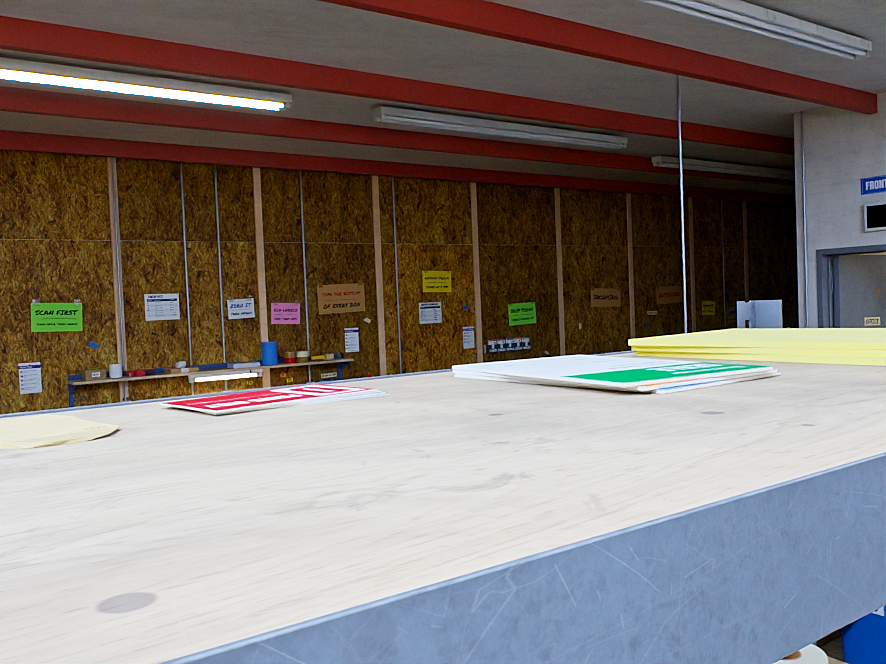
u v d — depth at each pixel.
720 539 0.234
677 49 4.384
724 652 0.235
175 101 5.100
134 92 4.478
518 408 0.467
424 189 8.133
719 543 0.234
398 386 0.619
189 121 5.243
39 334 6.073
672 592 0.221
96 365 6.311
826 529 0.268
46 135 5.843
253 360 7.072
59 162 6.150
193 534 0.230
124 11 3.554
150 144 6.275
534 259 9.012
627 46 4.148
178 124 5.201
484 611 0.182
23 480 0.317
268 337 7.153
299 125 5.701
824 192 6.023
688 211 10.608
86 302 6.266
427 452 0.341
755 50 4.516
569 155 7.261
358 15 3.720
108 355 6.363
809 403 0.440
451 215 8.333
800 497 0.259
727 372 0.545
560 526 0.223
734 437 0.347
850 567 0.277
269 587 0.184
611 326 9.751
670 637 0.221
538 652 0.192
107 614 0.171
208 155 6.546
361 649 0.164
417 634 0.172
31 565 0.207
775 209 11.789
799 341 0.685
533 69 4.712
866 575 0.284
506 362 0.699
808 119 6.095
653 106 5.767
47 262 6.104
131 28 3.768
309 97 5.136
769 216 11.700
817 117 6.037
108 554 0.214
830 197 5.987
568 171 8.592
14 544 0.227
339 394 0.547
